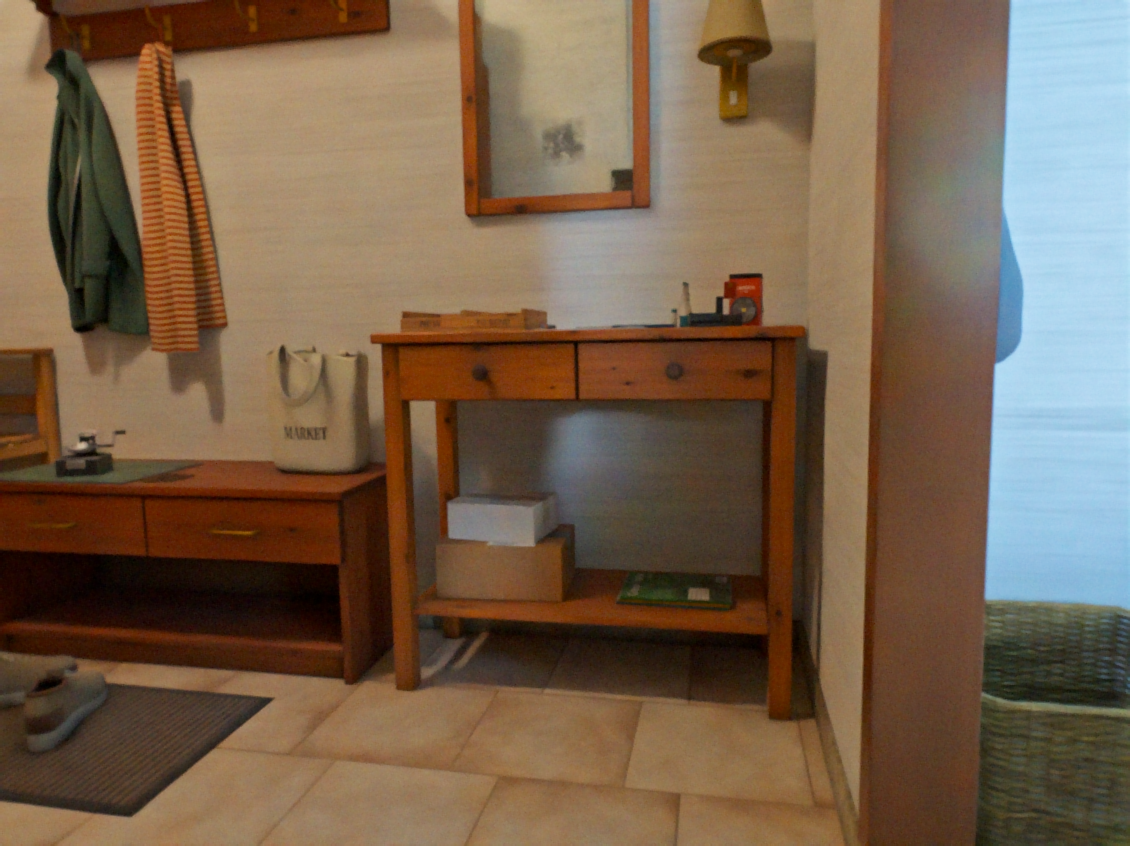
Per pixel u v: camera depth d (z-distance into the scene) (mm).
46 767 1455
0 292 2298
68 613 2074
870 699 1022
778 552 1557
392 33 1979
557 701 1696
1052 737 1100
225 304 2157
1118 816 1100
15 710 1685
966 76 910
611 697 1710
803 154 1819
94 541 1862
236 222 2123
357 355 1891
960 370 947
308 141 2056
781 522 1549
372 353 2088
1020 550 1542
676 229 1895
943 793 1008
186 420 2223
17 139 2228
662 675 1817
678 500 1969
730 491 1941
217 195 2125
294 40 2027
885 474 978
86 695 1650
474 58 1923
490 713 1647
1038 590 1544
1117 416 1481
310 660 1839
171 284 2112
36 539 1895
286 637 1880
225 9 2038
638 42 1840
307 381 1895
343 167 2045
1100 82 1425
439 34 1955
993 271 927
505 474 2052
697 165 1868
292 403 1873
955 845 1012
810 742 1509
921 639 992
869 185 1083
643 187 1875
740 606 1704
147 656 1929
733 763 1439
